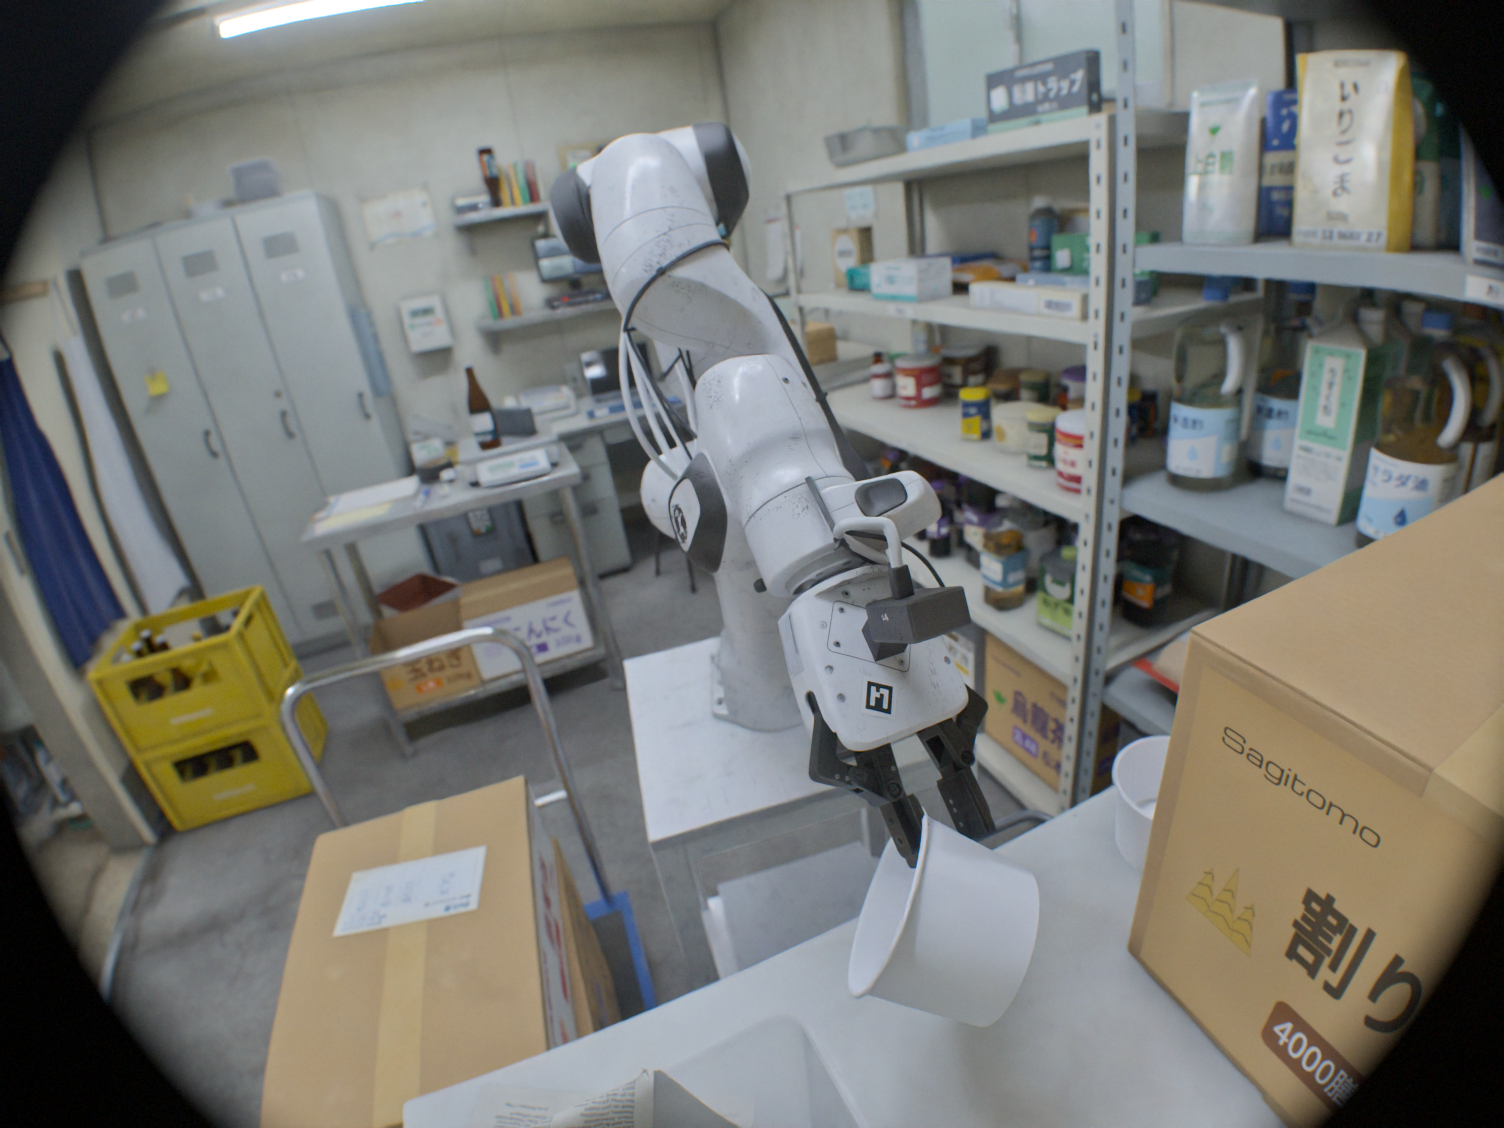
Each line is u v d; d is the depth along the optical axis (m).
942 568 1.839
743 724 0.934
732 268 0.605
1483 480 0.799
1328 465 0.907
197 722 1.885
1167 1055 0.432
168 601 2.316
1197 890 0.420
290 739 1.072
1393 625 0.358
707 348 0.635
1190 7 1.167
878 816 1.346
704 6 2.865
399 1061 0.651
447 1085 0.627
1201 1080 0.411
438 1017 0.698
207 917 1.643
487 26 2.630
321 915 0.834
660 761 0.891
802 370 0.622
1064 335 1.155
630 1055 0.491
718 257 0.596
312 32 2.220
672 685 1.039
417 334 3.017
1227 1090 0.399
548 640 2.282
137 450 2.496
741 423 0.480
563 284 3.282
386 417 2.878
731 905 1.213
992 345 2.016
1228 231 0.901
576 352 3.410
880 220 2.367
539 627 2.255
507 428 2.198
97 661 1.862
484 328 2.987
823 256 2.813
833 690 0.413
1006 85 1.152
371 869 0.902
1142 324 1.103
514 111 2.947
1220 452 1.039
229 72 2.349
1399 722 0.294
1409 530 0.447
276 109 2.586
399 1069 0.643
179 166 2.506
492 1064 0.647
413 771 2.138
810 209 2.804
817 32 2.372
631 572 3.251
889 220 2.318
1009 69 1.135
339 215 2.822
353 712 2.475
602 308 3.149
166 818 1.985
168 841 1.916
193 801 1.947
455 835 0.948
